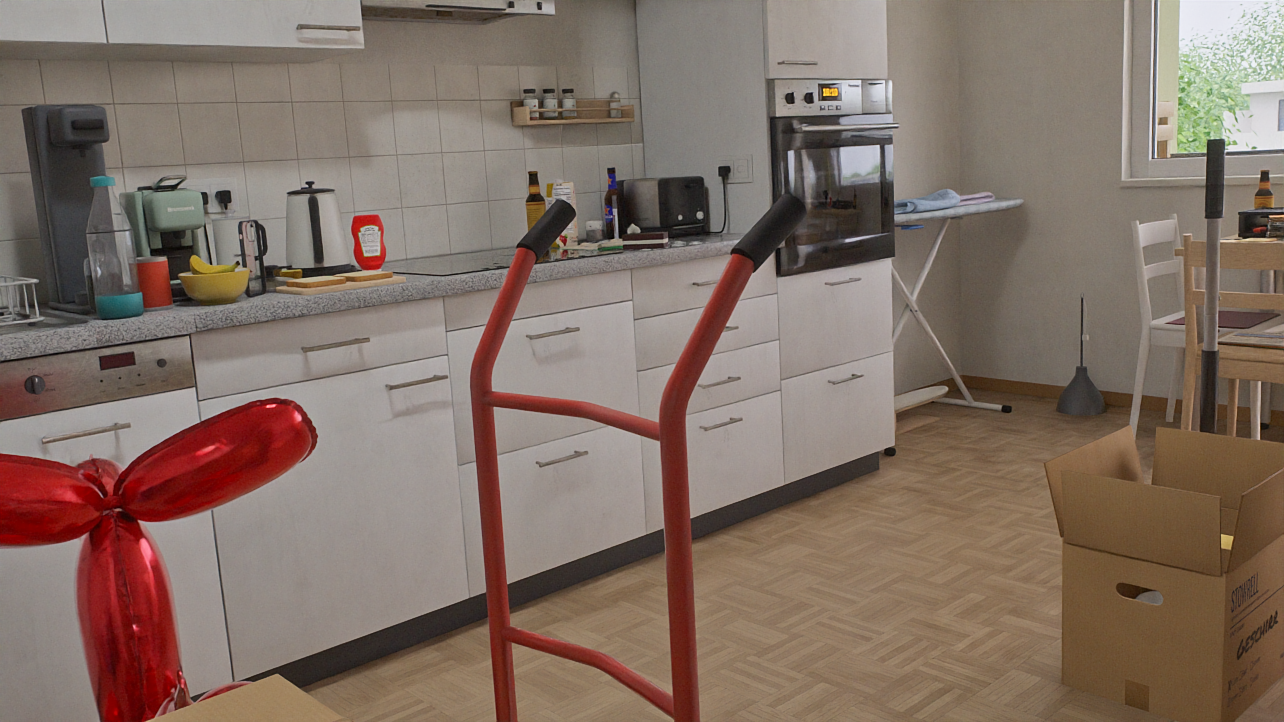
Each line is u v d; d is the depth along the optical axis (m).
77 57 2.549
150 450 1.608
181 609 2.296
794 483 3.711
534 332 2.844
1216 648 2.121
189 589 2.304
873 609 2.816
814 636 2.680
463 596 2.767
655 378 3.144
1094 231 4.712
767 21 3.328
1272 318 4.042
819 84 3.483
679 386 0.992
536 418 2.872
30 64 2.539
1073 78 4.675
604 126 3.687
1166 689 2.206
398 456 2.609
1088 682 2.329
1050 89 4.756
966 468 3.979
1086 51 4.617
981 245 5.112
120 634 1.589
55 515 1.520
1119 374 4.729
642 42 3.729
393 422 2.592
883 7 3.698
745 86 3.428
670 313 3.169
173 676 1.639
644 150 3.803
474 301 2.714
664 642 2.697
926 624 2.710
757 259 1.016
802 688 2.425
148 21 2.394
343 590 2.542
